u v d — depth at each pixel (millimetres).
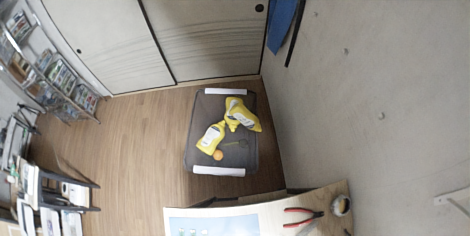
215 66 1331
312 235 283
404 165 165
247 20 960
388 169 208
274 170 1058
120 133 1184
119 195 902
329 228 286
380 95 242
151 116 1278
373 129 268
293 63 709
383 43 207
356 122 332
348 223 283
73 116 1037
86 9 546
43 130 1104
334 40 379
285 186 943
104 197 866
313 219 307
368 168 275
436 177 78
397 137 194
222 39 1085
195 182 1014
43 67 496
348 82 352
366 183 273
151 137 1179
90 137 1140
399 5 132
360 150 313
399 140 188
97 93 1213
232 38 1087
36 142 975
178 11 825
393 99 205
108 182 943
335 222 292
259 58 1302
